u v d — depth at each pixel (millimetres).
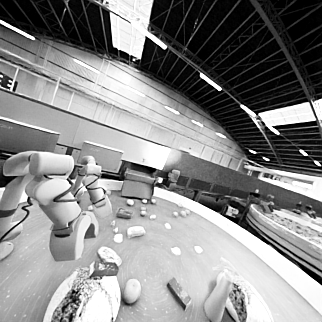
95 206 586
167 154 1710
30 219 627
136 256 601
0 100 1006
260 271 764
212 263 708
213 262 719
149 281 504
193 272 610
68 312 302
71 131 1233
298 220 2591
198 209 1418
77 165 1318
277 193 3218
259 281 682
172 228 941
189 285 538
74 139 1257
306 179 16158
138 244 681
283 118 12803
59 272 440
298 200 3861
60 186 270
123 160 1495
